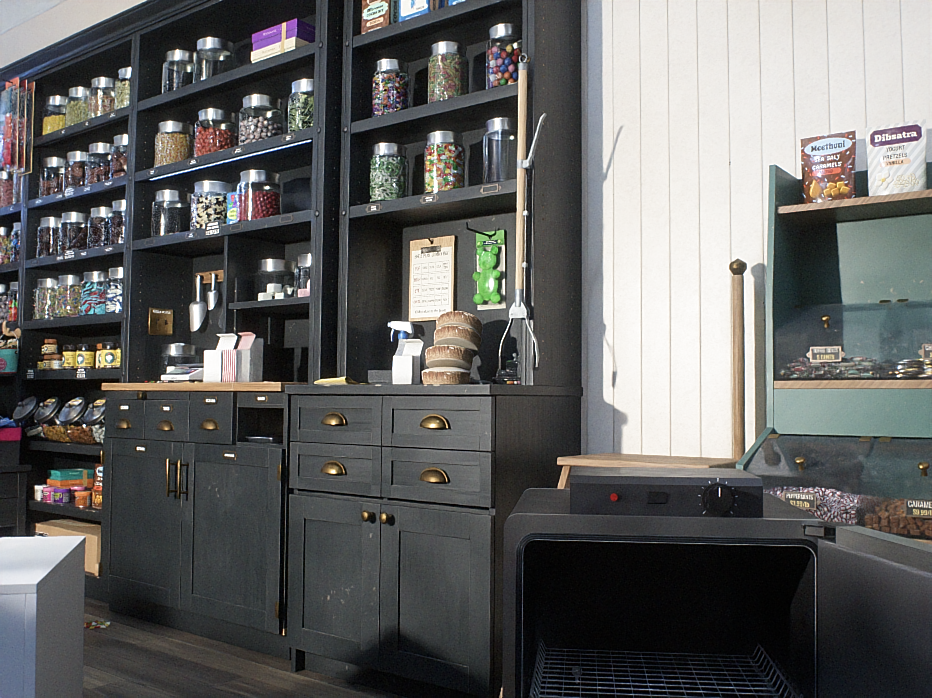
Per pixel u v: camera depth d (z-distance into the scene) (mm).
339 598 2774
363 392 2718
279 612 3000
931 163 2244
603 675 1553
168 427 3392
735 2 2592
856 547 1084
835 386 2142
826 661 1144
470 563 2471
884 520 1881
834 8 2421
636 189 2757
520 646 1231
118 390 3632
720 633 1533
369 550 2698
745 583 1532
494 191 2743
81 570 1996
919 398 2028
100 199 4274
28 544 1924
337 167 3181
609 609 1558
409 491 2616
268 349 3612
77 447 4009
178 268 4005
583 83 2890
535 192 2658
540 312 2661
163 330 3928
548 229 2709
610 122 2823
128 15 3837
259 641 3116
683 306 2646
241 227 3388
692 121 2656
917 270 2253
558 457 2490
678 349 2648
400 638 2619
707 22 2642
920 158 2171
